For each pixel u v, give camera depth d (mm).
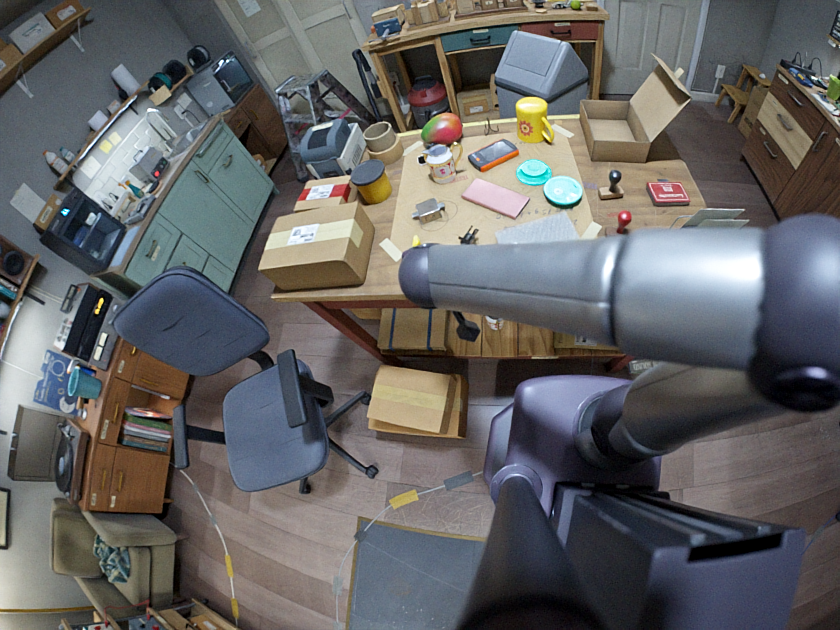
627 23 1496
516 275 227
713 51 1393
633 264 149
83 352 1079
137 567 893
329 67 2198
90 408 1133
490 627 59
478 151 792
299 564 1158
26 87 694
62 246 1034
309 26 1851
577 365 1288
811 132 743
